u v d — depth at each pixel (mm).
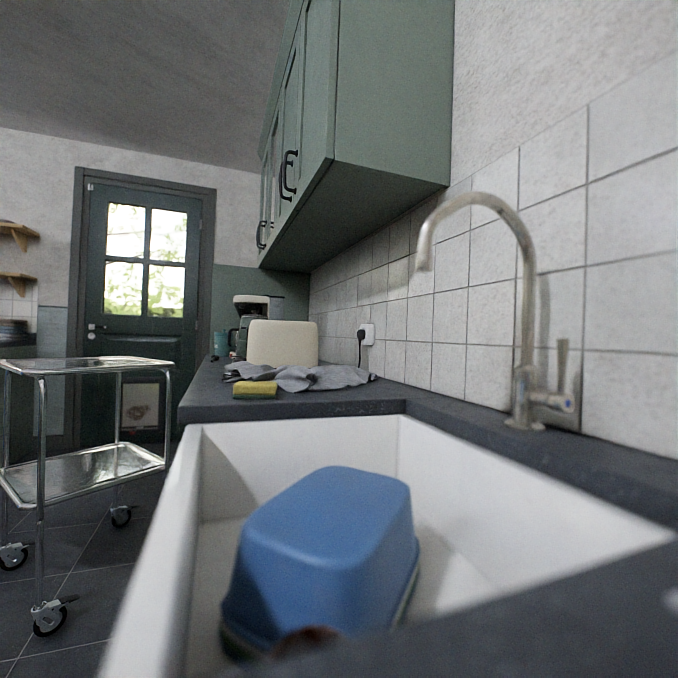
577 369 529
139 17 1658
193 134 2674
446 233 856
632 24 473
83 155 2820
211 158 3045
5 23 1694
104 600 1248
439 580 501
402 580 435
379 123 787
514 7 678
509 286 661
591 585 192
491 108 732
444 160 850
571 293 543
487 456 513
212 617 419
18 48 1854
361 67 770
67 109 2392
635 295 457
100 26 1711
